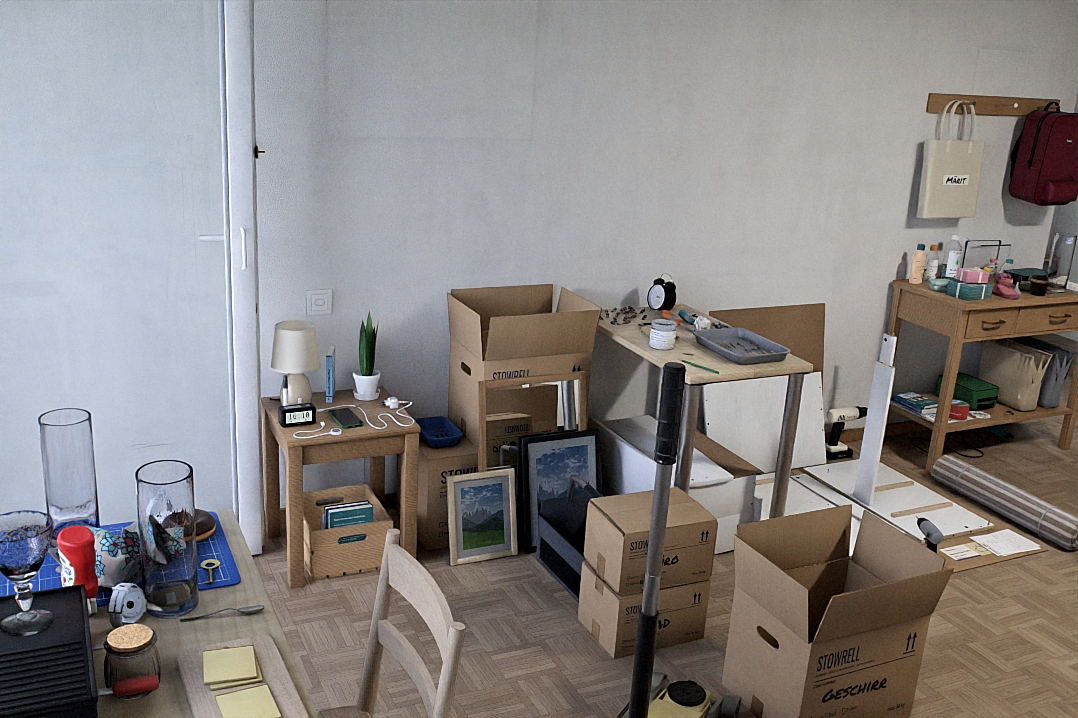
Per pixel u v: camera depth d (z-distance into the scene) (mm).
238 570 1884
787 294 4342
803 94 4074
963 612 3351
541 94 3603
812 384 4443
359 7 3253
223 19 2899
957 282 4288
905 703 2780
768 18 3902
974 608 3379
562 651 3016
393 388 3698
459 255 3653
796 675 2603
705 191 4014
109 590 1770
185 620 1714
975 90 4454
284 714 1486
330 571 3326
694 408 3262
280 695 1527
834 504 4054
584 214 3817
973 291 4244
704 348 3509
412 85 3400
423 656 2951
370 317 3450
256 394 3255
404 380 3707
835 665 2605
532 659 2969
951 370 4305
